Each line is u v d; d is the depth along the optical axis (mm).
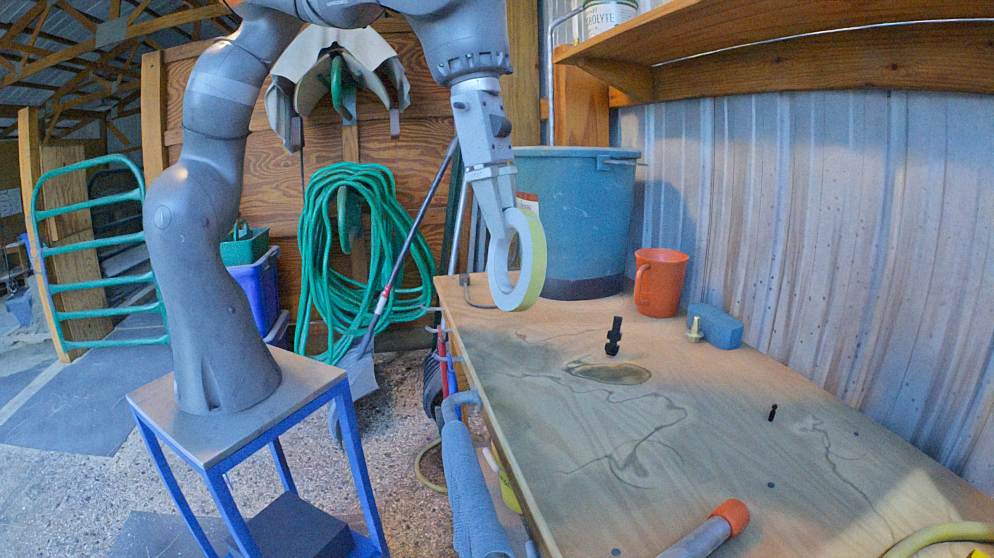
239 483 1406
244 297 717
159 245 551
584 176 865
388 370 2409
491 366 676
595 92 1134
